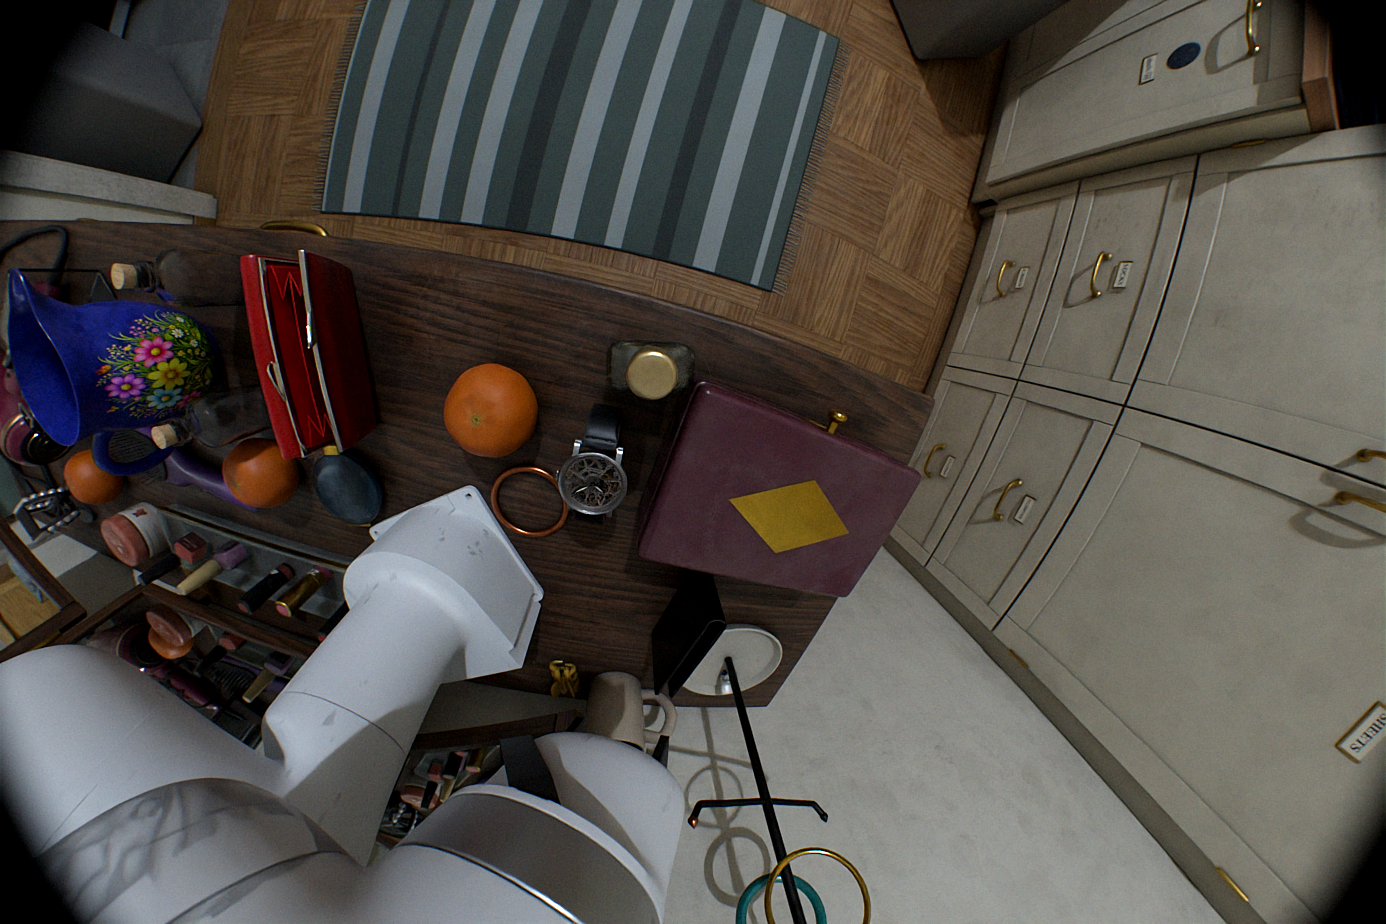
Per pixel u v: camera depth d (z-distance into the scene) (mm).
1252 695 205
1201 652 290
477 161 666
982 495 800
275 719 96
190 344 140
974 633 743
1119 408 491
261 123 462
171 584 234
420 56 512
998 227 798
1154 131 322
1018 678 598
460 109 599
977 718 497
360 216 654
